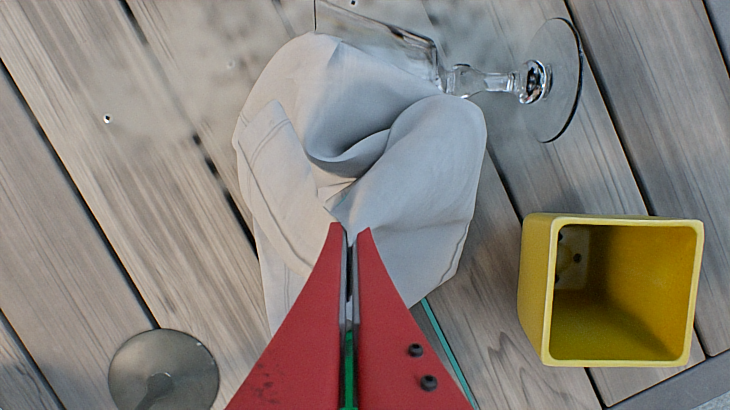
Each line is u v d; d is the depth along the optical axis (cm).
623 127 33.8
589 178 34.2
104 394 34.1
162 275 33.2
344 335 8.8
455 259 31.8
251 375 7.2
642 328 30.0
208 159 33.1
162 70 31.3
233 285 33.6
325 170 26.0
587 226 34.0
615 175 34.3
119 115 31.6
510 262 34.6
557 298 33.9
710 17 33.4
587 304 33.5
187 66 31.4
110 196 32.2
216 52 31.4
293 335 8.1
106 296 33.2
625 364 26.5
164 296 33.4
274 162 17.5
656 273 28.9
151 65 31.3
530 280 28.9
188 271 33.3
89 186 32.1
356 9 31.6
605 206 34.5
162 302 33.4
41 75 30.9
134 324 33.6
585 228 34.2
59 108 31.3
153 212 32.6
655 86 33.5
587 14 32.6
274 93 27.4
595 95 33.4
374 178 15.1
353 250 11.6
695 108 33.9
